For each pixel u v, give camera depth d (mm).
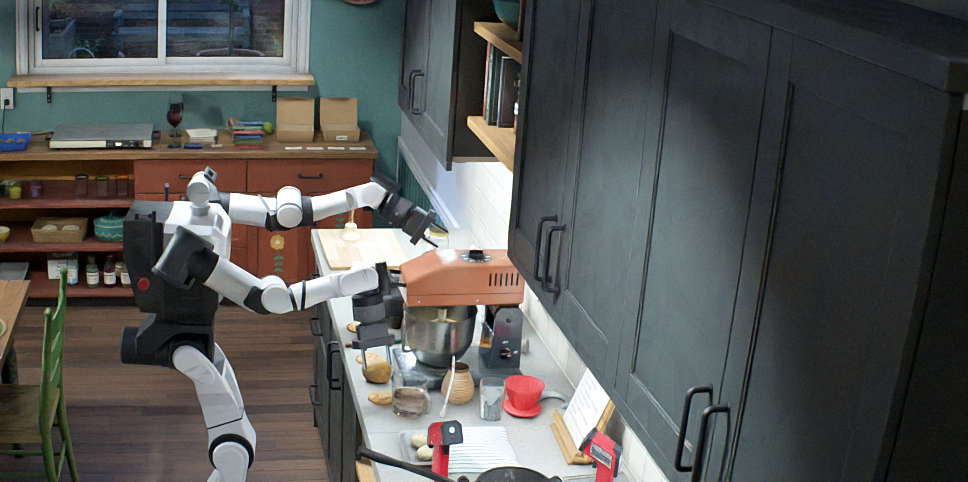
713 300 1694
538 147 2598
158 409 4867
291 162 5813
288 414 4935
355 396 3229
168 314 3183
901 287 1191
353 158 5893
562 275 2408
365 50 6191
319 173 5867
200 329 3238
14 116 5853
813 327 1398
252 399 5041
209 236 3085
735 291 1604
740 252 1588
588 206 2260
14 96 5818
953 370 1215
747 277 1567
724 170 1652
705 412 1615
